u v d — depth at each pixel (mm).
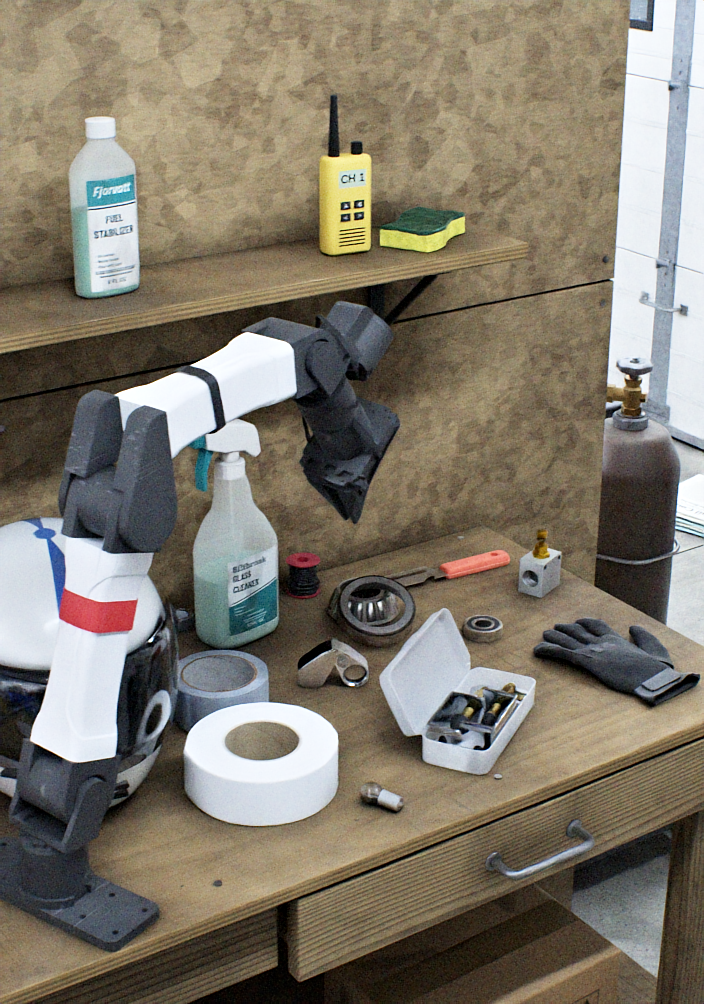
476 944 2009
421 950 2000
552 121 2190
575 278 2303
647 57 4894
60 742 1493
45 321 1719
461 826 1681
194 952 1563
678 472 2789
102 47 1806
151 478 1449
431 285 2167
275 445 2112
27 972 1456
